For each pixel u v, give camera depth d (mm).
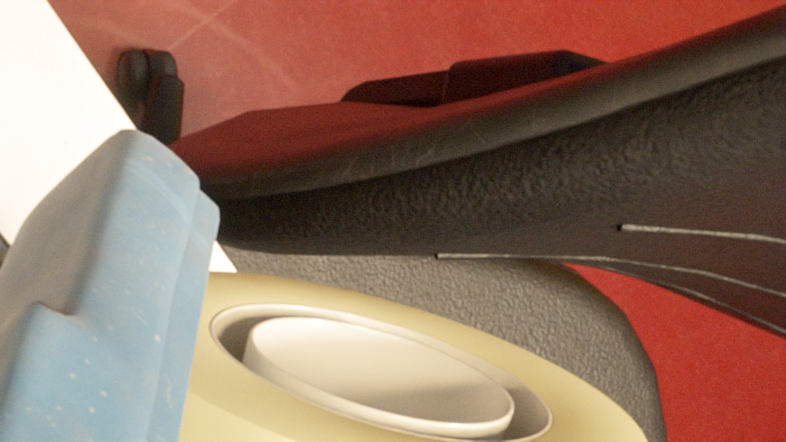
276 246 549
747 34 405
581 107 446
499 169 469
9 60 389
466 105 499
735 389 1713
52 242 111
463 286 824
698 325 1679
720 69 411
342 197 507
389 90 793
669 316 1656
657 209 469
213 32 1370
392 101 788
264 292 154
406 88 775
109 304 99
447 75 725
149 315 101
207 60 1368
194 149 596
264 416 117
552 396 147
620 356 882
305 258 775
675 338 1662
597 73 451
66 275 102
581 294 867
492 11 1521
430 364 152
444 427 128
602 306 878
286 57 1408
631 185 452
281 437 114
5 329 90
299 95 1417
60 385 87
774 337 1741
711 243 531
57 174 398
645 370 894
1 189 390
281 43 1405
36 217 121
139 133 122
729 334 1704
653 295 1643
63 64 397
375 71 1457
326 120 603
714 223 491
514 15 1535
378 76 1458
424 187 486
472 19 1510
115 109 405
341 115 624
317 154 510
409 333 156
